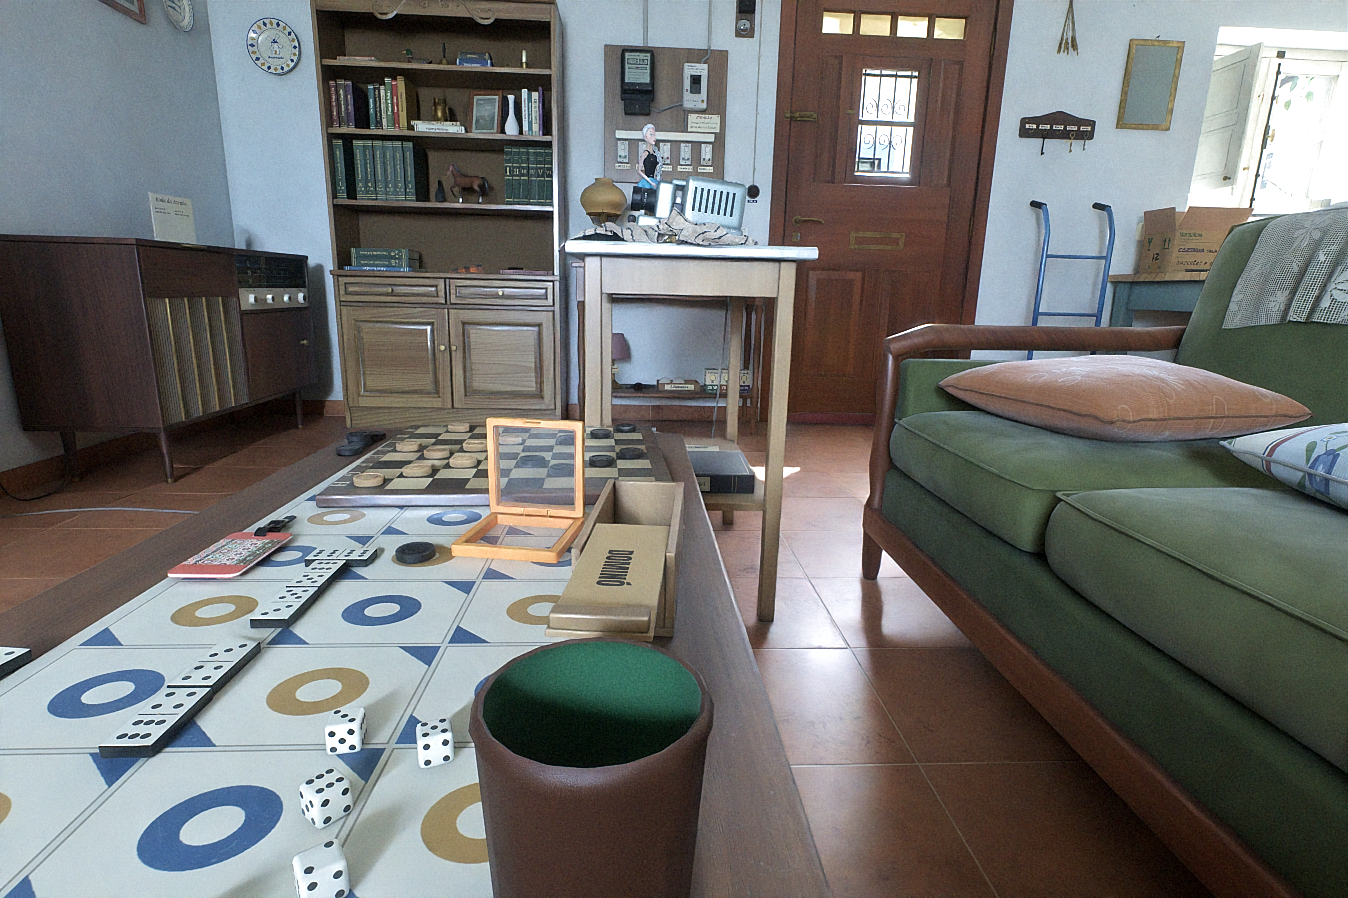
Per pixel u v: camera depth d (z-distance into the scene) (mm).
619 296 3123
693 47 3226
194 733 339
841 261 3492
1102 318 3637
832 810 914
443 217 3304
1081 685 866
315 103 3188
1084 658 861
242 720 350
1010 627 1031
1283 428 1213
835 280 3516
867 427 3559
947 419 1358
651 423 3522
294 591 479
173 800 295
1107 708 819
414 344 3130
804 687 1197
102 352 2104
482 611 473
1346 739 536
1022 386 1222
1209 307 1426
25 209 2168
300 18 3106
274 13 3095
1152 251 3322
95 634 430
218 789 302
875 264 3505
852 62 3281
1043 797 947
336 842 256
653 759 193
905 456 1397
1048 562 936
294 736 339
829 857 837
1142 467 1019
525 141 3027
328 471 815
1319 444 792
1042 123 3378
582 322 3141
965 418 1351
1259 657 607
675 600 464
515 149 3019
